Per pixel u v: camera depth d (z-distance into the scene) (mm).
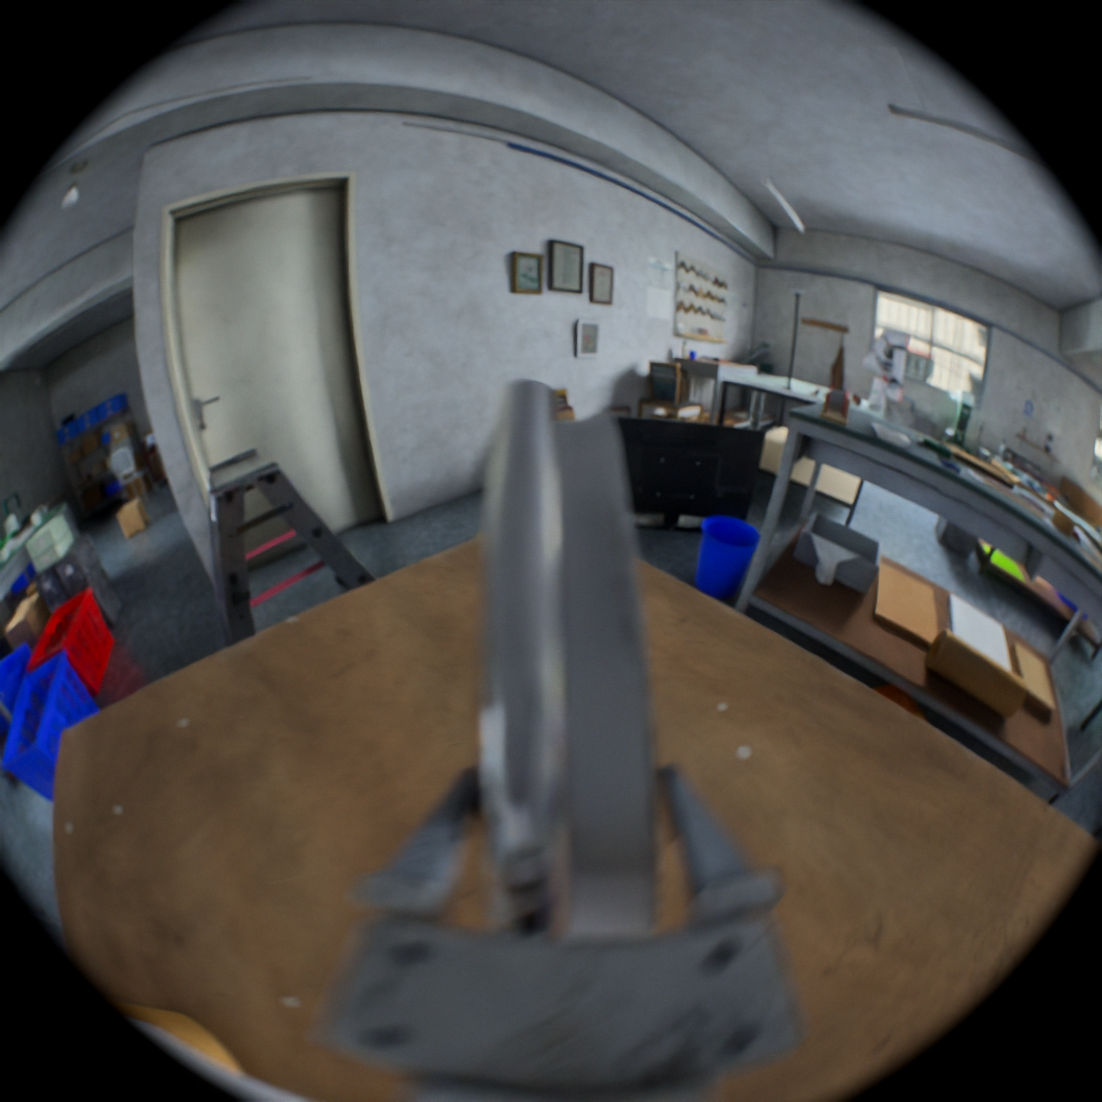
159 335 819
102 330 2072
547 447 179
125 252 885
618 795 129
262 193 812
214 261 877
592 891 109
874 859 114
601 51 670
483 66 718
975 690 595
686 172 1909
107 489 3089
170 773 159
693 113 1217
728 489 1881
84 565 961
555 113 1128
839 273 2843
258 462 931
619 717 144
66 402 1988
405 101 782
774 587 1273
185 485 1212
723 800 188
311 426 1664
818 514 1496
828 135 850
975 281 1299
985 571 1455
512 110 1028
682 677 282
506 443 177
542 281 2031
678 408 2955
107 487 3073
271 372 1386
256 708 239
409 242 1431
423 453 2107
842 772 181
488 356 2094
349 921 115
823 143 980
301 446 1671
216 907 86
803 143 1107
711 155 1816
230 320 1105
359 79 499
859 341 3127
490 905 87
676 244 2632
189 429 1139
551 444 183
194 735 198
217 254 867
